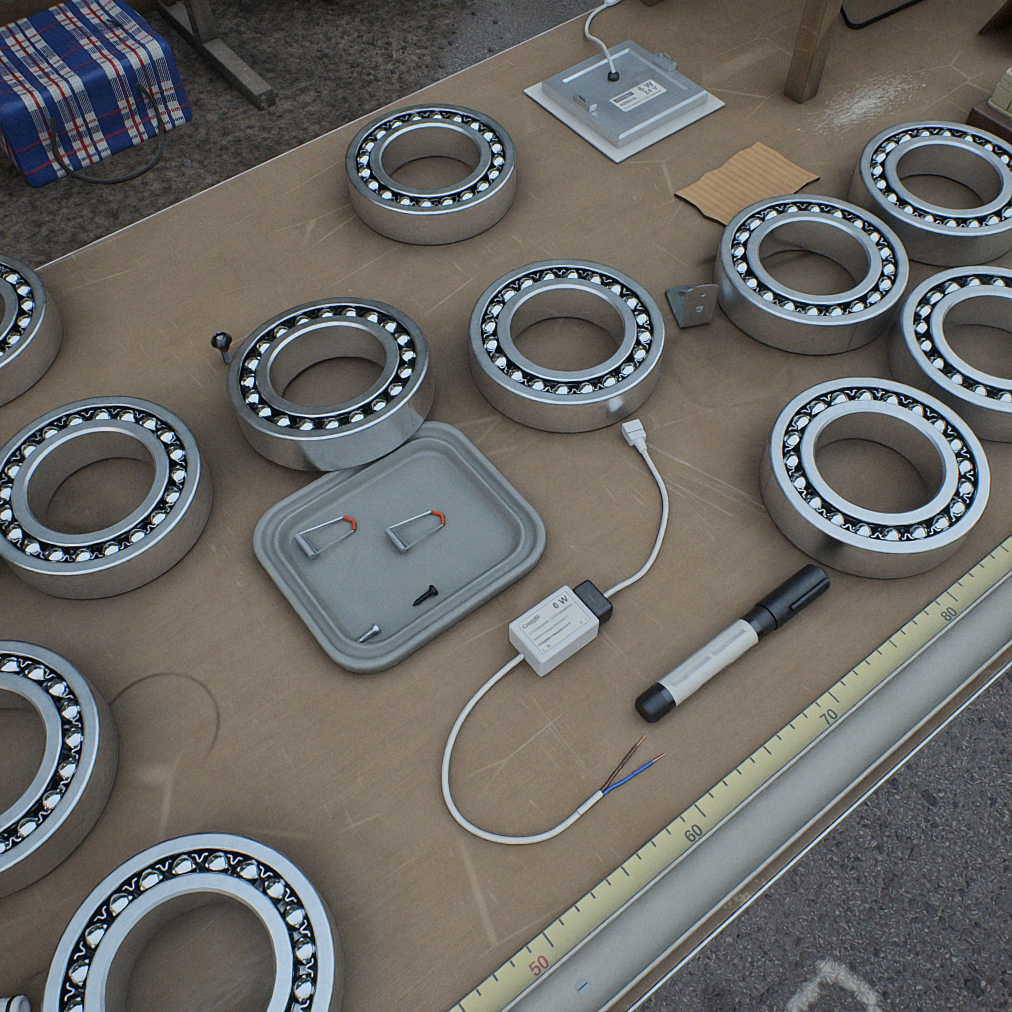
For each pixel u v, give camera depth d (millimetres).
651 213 762
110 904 463
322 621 566
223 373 679
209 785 523
